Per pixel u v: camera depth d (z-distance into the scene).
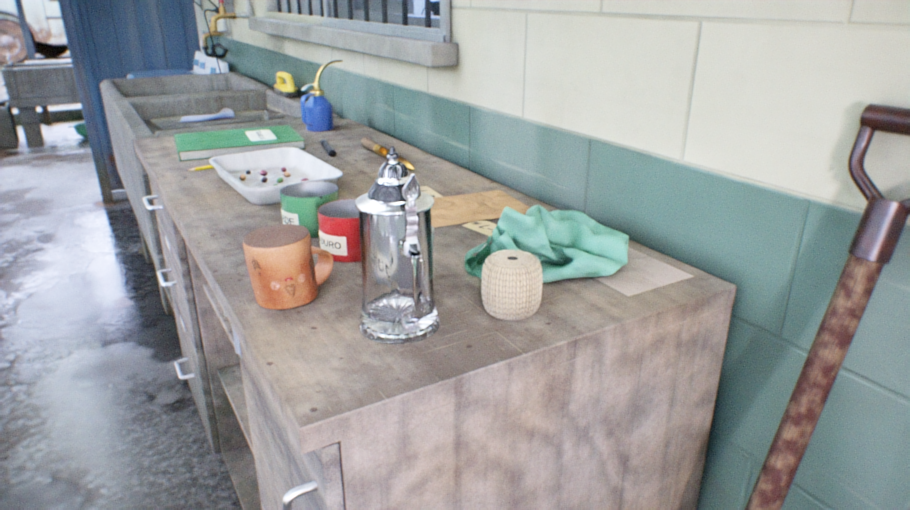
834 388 0.821
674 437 0.943
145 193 1.861
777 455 0.749
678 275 0.924
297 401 0.645
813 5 0.751
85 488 1.739
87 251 3.300
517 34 1.243
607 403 0.835
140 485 1.748
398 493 0.698
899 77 0.688
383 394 0.656
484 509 0.780
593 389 0.810
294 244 0.802
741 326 0.925
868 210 0.688
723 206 0.912
